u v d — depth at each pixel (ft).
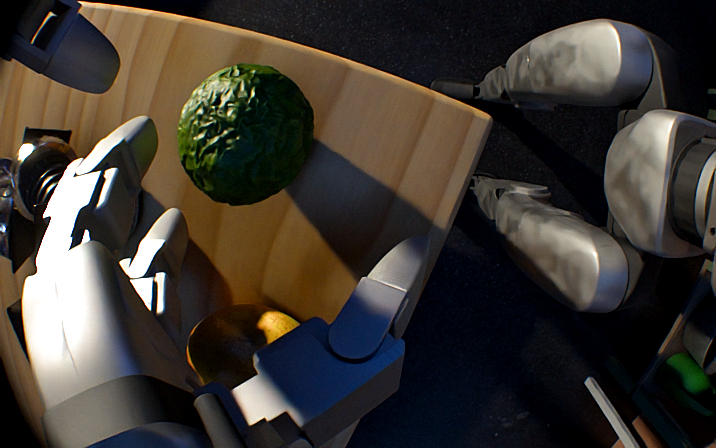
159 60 0.578
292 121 0.474
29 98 0.561
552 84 1.247
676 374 2.838
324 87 0.611
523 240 1.491
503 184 2.412
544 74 1.275
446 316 3.656
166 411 0.179
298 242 0.675
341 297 0.704
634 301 1.102
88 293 0.210
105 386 0.166
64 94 0.572
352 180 0.651
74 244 0.255
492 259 3.526
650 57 0.880
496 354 3.808
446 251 3.485
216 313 0.603
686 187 0.734
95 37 0.297
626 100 1.011
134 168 0.421
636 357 4.003
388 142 0.638
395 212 0.668
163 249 0.509
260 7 2.871
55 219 0.269
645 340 3.940
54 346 0.172
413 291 0.372
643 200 0.874
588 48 1.024
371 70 0.610
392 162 0.646
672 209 0.801
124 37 0.558
